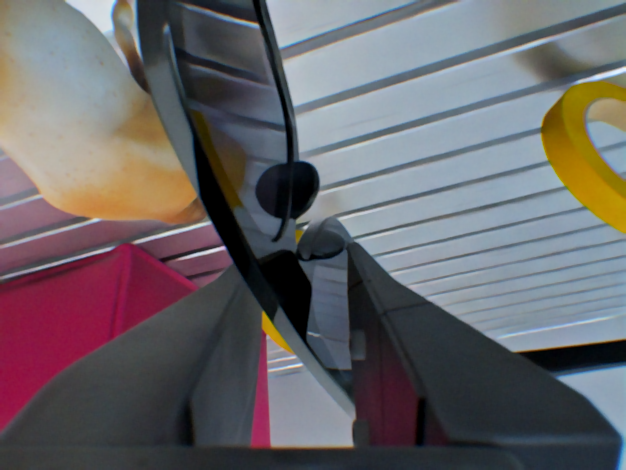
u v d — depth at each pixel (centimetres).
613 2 26.5
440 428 5.8
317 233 13.2
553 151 28.1
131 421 5.7
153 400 6.1
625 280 60.1
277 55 11.4
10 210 38.1
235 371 9.1
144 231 42.1
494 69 29.9
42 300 43.7
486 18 26.8
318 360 11.9
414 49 28.1
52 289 44.0
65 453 5.2
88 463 5.0
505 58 29.2
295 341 11.4
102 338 39.1
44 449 5.2
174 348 7.3
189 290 50.5
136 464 5.0
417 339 7.7
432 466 5.0
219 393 7.8
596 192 26.4
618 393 67.2
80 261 45.2
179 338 7.6
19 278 47.5
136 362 7.0
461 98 31.7
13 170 34.2
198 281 51.1
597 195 26.4
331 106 31.5
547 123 29.3
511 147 36.4
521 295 61.6
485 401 6.1
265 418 58.0
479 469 5.1
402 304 9.0
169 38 6.5
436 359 7.1
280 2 25.0
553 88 31.8
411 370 6.9
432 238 47.3
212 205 8.4
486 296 61.0
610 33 28.3
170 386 6.4
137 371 6.7
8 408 39.4
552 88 31.8
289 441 78.5
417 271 53.3
